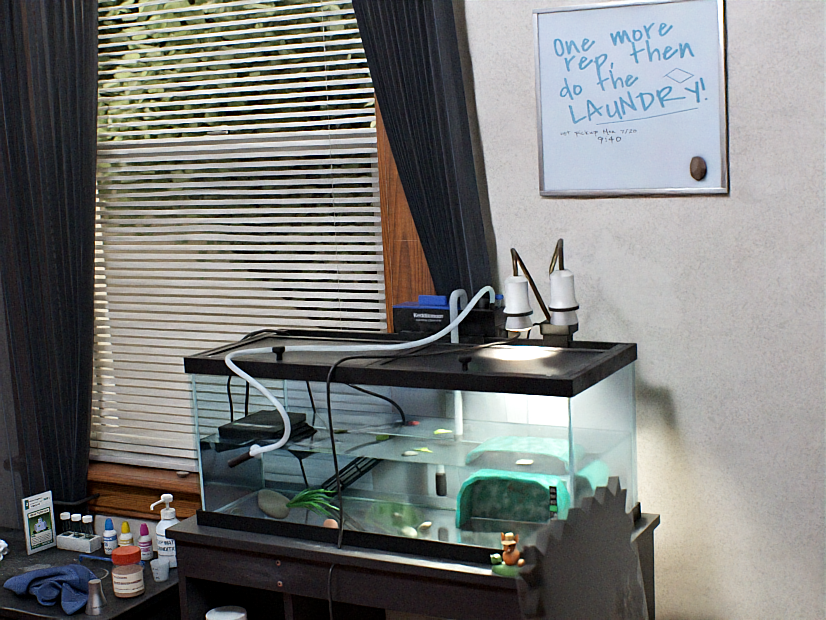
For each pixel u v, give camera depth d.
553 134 2.381
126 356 3.019
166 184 2.880
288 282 2.770
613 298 2.387
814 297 2.208
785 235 2.215
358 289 2.665
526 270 2.310
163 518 2.768
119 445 3.077
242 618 2.406
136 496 3.022
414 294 2.568
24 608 2.570
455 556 2.128
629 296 2.371
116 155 2.989
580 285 2.414
